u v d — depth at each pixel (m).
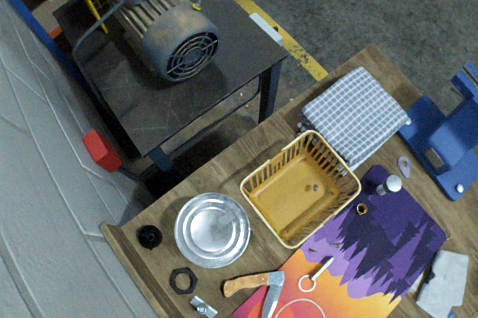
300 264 0.585
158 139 0.829
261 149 0.648
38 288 0.265
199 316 0.569
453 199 0.597
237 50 0.891
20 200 0.340
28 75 0.706
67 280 0.329
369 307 0.558
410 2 1.832
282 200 0.617
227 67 0.878
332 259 0.568
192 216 0.537
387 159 0.636
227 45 0.897
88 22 0.943
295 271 0.582
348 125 0.589
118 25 0.932
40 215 0.369
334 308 0.561
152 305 0.501
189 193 0.629
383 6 1.818
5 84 0.507
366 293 0.565
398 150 0.640
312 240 0.595
